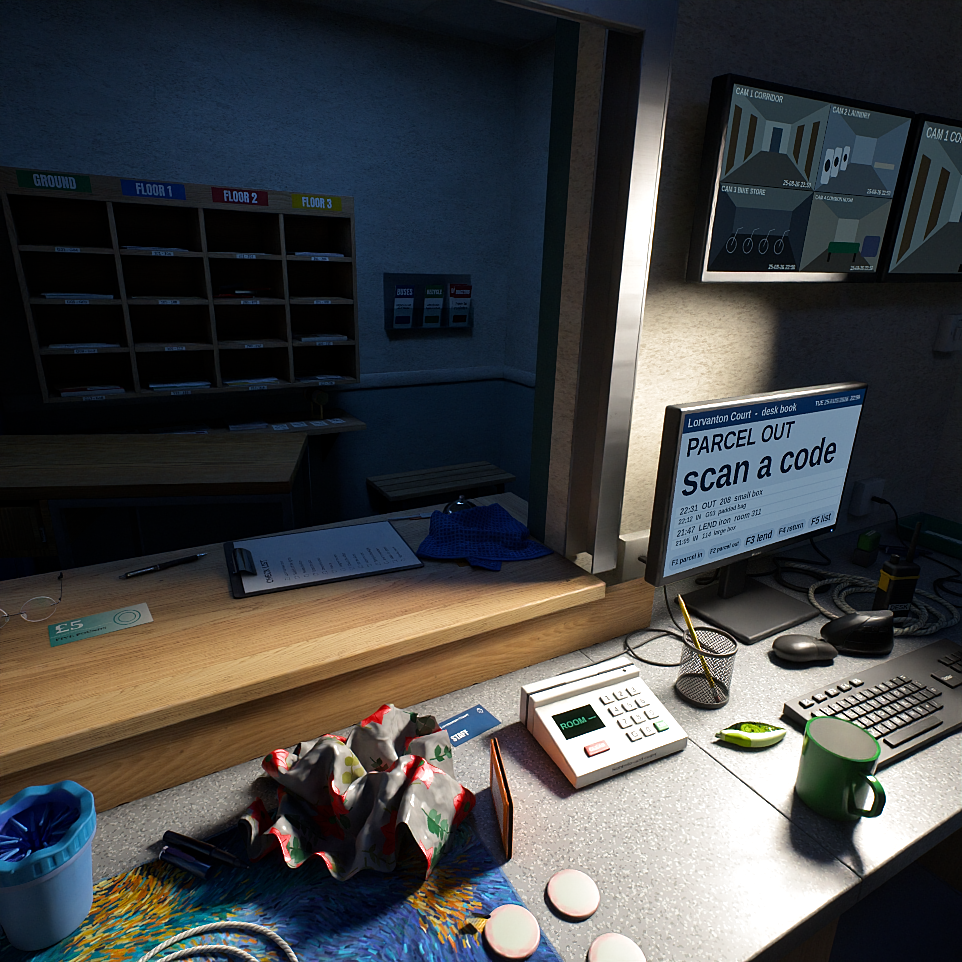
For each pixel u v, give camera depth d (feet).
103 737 2.547
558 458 3.970
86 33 7.834
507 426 12.242
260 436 6.976
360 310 10.394
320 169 9.501
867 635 3.867
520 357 11.552
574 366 3.716
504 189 11.020
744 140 3.482
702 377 4.224
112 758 2.634
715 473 3.758
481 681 3.526
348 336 9.690
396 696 3.263
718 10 3.460
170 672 2.842
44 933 2.136
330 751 2.571
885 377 5.269
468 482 11.173
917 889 4.117
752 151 3.532
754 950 2.228
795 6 3.705
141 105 8.272
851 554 5.252
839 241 4.107
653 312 3.852
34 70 7.704
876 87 4.221
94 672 2.833
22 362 8.433
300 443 6.770
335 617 3.296
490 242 11.176
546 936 2.239
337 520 11.277
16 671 2.830
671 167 3.607
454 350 11.437
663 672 3.669
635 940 2.241
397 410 11.229
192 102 8.521
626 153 3.358
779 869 2.519
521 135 10.646
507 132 10.754
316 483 10.884
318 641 3.091
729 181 3.514
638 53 3.208
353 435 10.960
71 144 8.049
